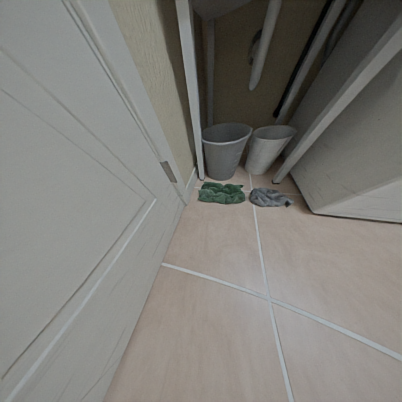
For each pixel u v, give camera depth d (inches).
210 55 18.93
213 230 16.97
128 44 7.71
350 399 8.85
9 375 5.35
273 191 19.13
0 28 4.20
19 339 5.16
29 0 4.68
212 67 19.76
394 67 11.65
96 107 6.06
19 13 4.49
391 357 9.66
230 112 28.56
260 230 16.01
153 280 13.18
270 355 9.73
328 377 9.21
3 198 4.20
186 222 18.62
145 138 9.42
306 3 18.35
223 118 29.95
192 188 23.30
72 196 5.50
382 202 11.83
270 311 11.05
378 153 10.87
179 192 16.81
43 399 6.31
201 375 9.61
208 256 14.64
